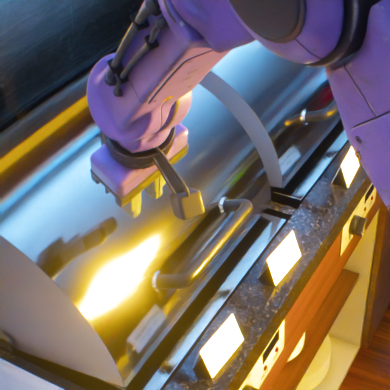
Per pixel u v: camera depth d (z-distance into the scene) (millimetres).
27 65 1166
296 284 981
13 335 839
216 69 1012
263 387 1092
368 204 1383
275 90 1076
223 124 969
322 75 1192
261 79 1061
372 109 290
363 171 1190
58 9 1187
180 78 464
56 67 1247
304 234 1055
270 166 1083
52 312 755
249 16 282
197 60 427
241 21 299
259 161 1020
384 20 251
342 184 1157
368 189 1342
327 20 255
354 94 292
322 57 278
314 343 1573
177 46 385
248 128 1050
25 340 832
